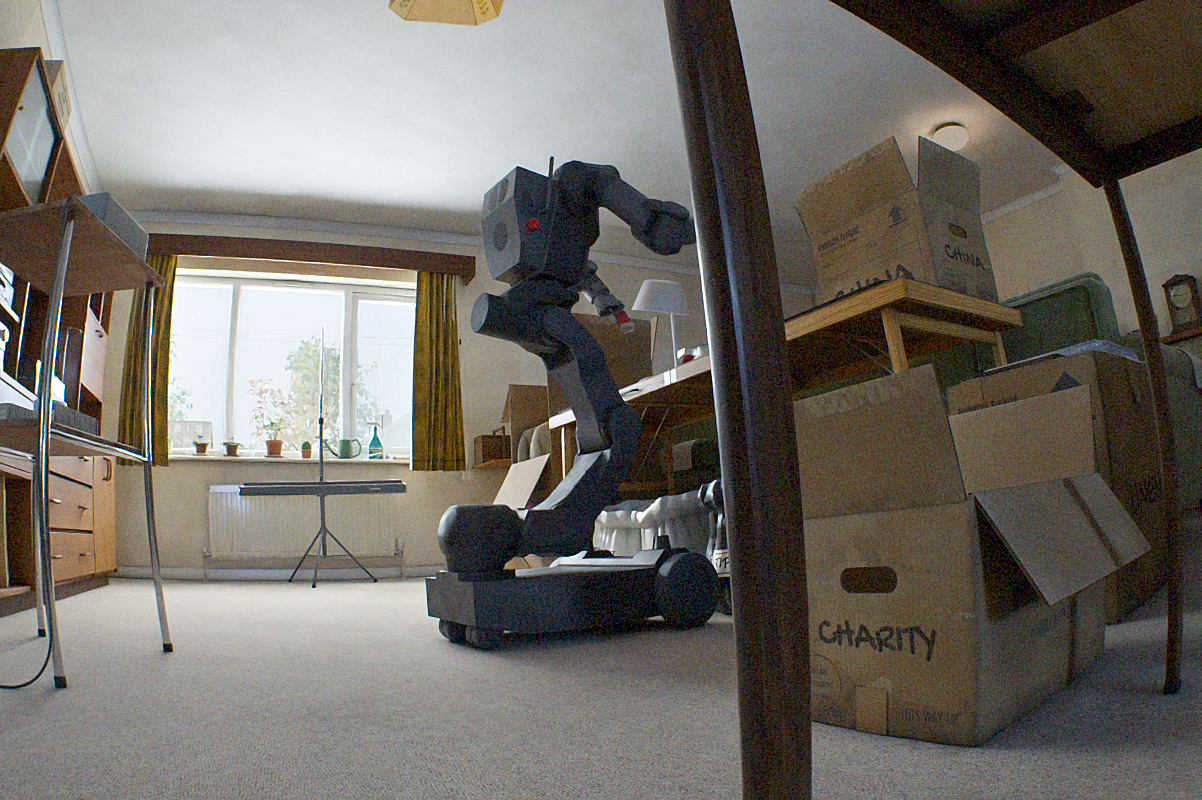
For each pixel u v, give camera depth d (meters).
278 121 3.302
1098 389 1.031
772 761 0.233
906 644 0.701
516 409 3.369
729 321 0.263
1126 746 0.475
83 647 1.203
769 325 0.269
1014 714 0.642
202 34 2.445
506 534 1.709
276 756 0.707
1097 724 0.557
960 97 3.471
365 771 0.689
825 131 3.939
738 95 0.290
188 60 2.592
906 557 0.714
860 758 0.651
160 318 3.814
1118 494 1.005
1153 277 3.592
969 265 1.603
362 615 2.290
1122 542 0.720
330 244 4.426
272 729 0.822
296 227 4.529
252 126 3.290
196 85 2.800
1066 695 0.683
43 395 0.932
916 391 0.682
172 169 3.508
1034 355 1.688
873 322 1.718
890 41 3.011
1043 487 0.730
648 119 3.775
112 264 1.290
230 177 3.769
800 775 0.238
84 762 0.539
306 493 3.843
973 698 0.613
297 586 3.612
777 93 3.535
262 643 1.572
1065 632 0.726
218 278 4.303
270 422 4.209
